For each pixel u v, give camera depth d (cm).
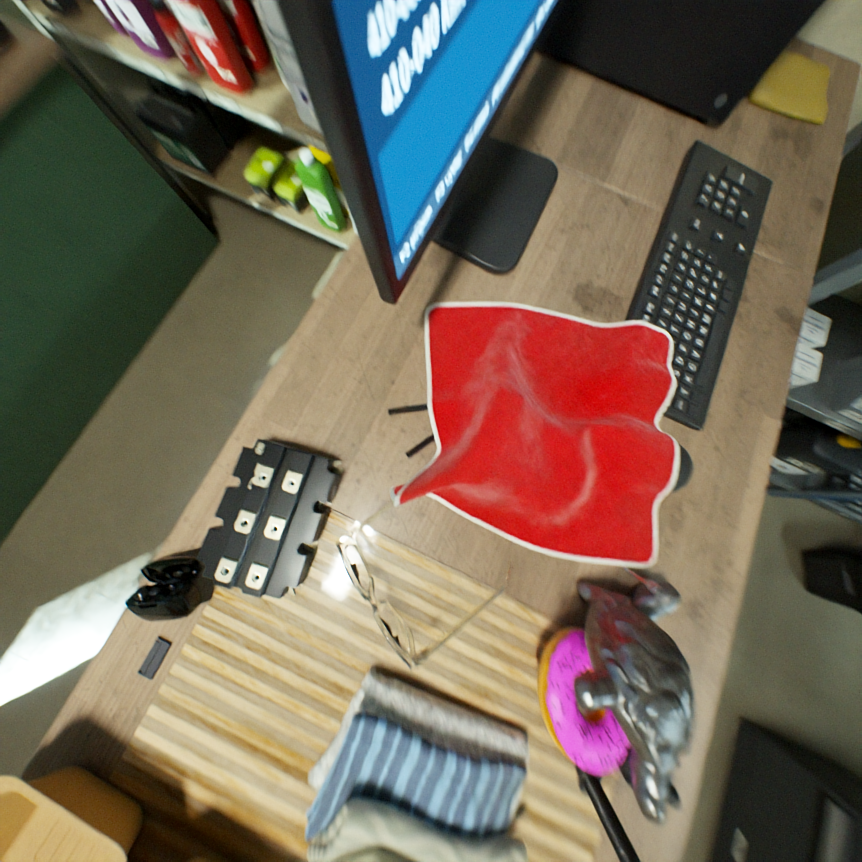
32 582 109.5
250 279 136.5
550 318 38.1
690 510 34.7
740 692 115.1
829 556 117.0
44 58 74.3
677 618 32.4
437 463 31.3
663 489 32.2
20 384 97.4
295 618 30.3
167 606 26.8
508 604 31.6
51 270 92.8
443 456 32.2
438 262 39.0
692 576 33.3
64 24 76.0
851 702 116.6
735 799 104.7
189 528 31.5
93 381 115.9
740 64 38.9
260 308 134.1
